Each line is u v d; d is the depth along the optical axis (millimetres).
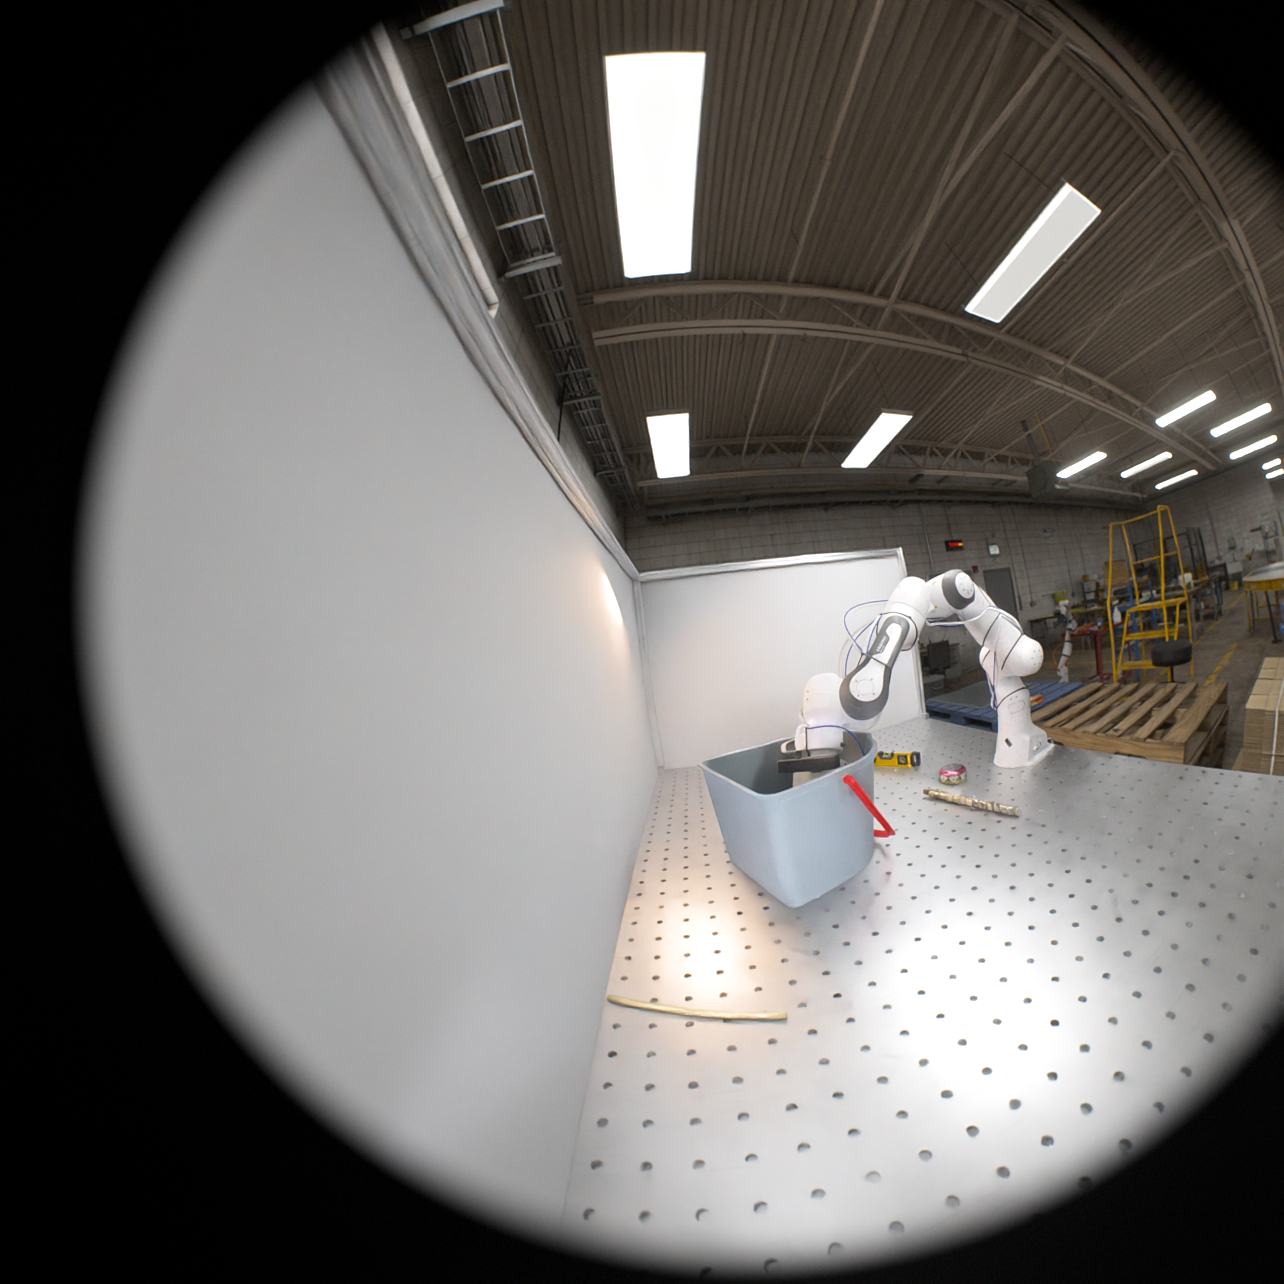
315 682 104
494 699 328
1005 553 7754
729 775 799
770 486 7088
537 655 472
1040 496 5957
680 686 1592
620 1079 159
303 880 52
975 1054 141
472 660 297
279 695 76
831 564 1778
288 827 58
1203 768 368
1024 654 854
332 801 93
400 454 190
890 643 766
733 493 6597
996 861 499
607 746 767
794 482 7172
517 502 440
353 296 94
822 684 812
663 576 1619
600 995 290
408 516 208
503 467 391
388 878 109
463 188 711
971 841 600
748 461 7103
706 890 616
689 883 645
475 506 323
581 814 501
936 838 664
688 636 1629
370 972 57
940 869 542
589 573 839
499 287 1418
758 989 336
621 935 457
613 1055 199
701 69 522
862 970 338
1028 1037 131
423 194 91
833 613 1745
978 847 568
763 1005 297
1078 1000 144
